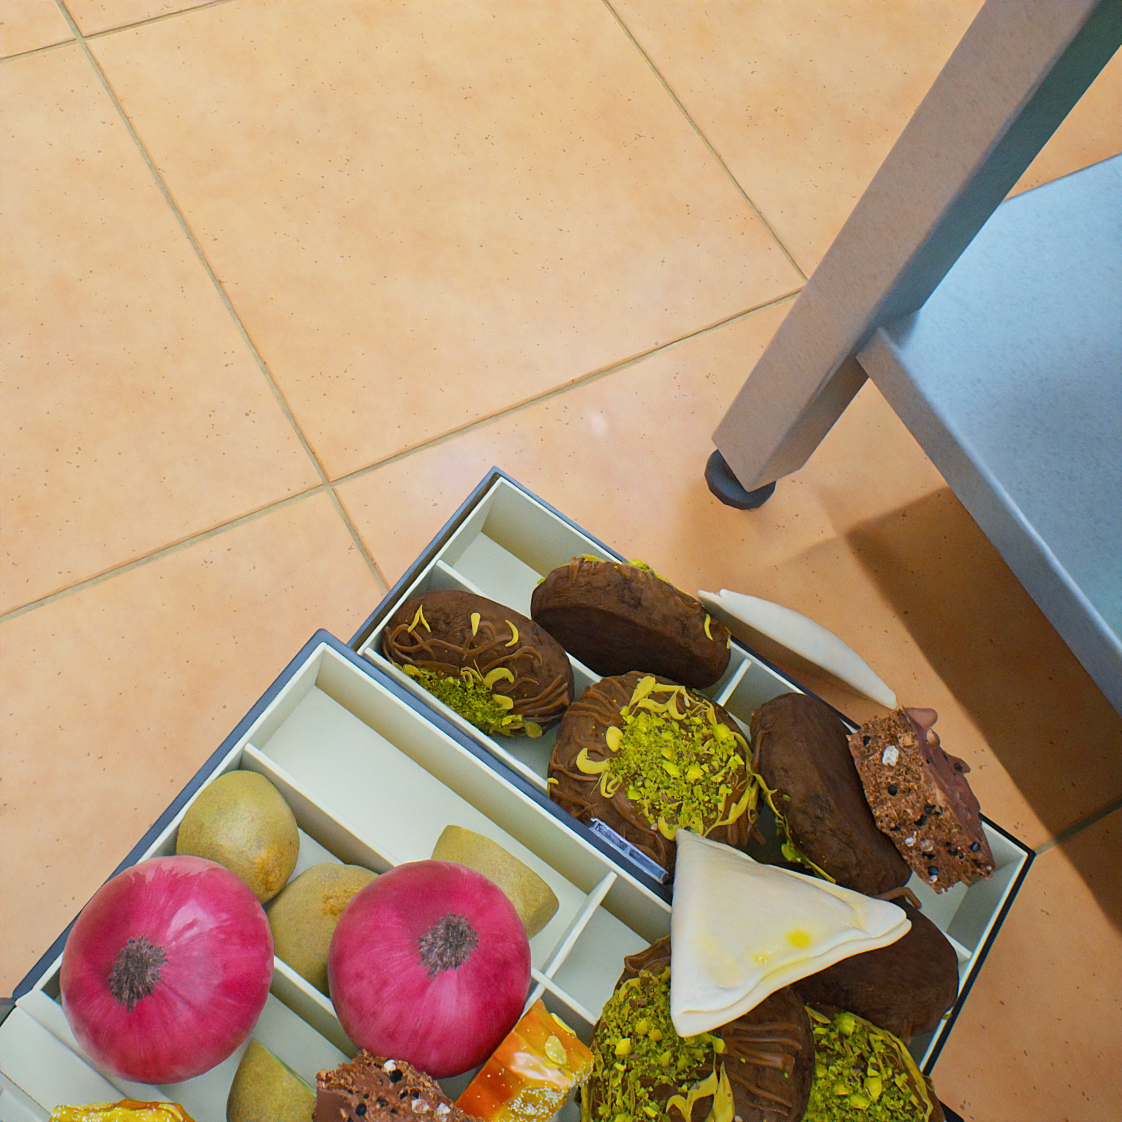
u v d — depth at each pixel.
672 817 0.770
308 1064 0.714
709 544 0.961
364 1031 0.644
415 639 0.807
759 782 0.778
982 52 0.672
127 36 1.075
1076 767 0.931
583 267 1.046
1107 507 0.777
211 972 0.626
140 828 0.825
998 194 0.735
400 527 0.932
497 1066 0.623
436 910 0.650
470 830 0.775
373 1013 0.640
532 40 1.135
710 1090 0.621
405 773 0.783
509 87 1.110
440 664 0.802
